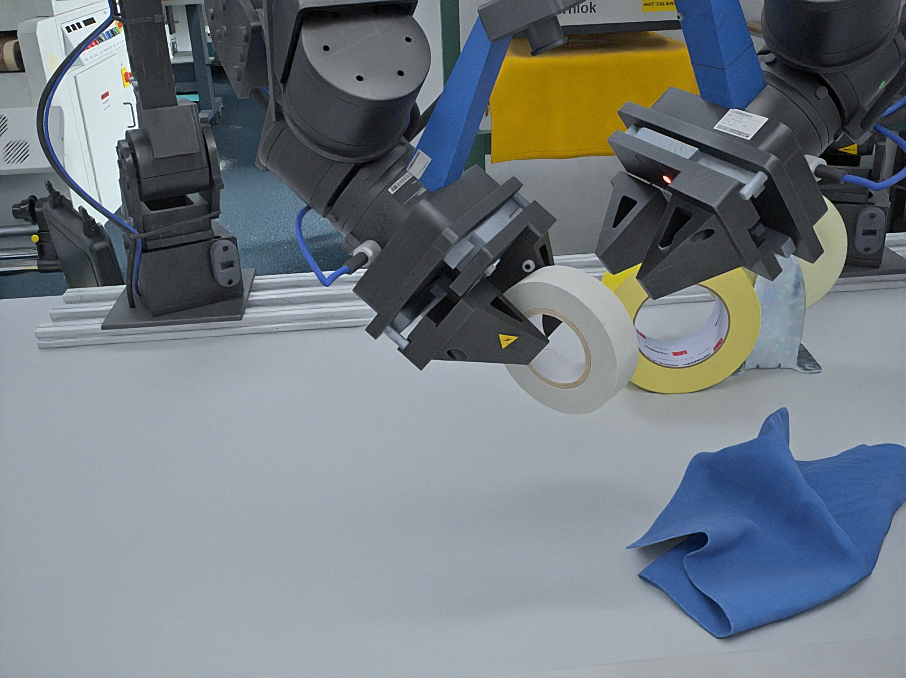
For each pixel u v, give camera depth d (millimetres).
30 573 612
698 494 652
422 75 401
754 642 528
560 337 913
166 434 771
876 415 752
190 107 869
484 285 447
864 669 504
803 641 527
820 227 784
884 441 716
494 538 625
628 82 2031
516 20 386
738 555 590
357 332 944
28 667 534
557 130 2059
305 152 445
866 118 439
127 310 954
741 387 804
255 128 5719
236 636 550
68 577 606
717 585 559
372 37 400
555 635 540
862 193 959
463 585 583
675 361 795
